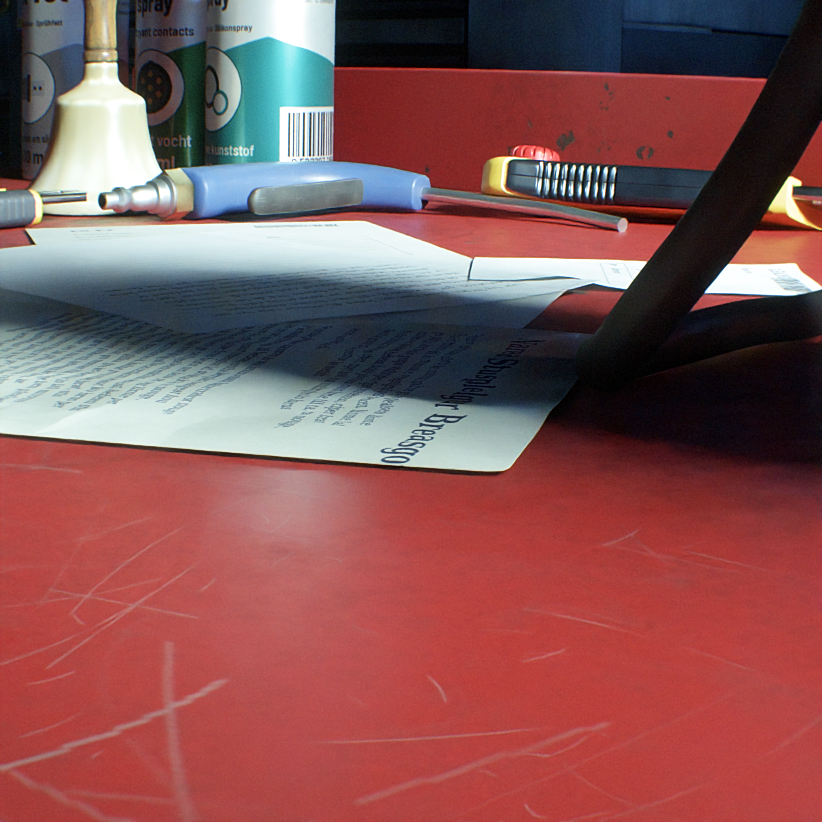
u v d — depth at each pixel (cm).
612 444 29.9
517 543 23.6
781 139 27.6
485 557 22.9
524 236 66.5
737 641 19.5
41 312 43.4
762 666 18.7
